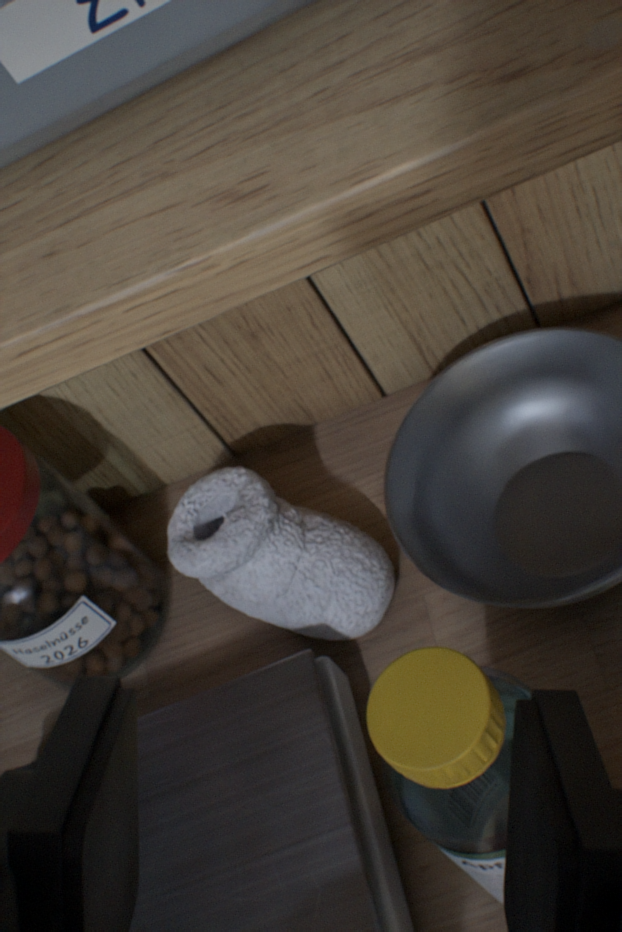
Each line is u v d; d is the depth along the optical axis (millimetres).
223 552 705
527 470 745
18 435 777
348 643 740
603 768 152
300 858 635
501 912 641
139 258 352
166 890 653
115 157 375
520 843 166
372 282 730
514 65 334
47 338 356
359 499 783
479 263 733
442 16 352
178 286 350
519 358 728
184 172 361
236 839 652
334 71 358
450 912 650
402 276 730
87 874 142
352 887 619
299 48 368
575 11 335
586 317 784
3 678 818
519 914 165
